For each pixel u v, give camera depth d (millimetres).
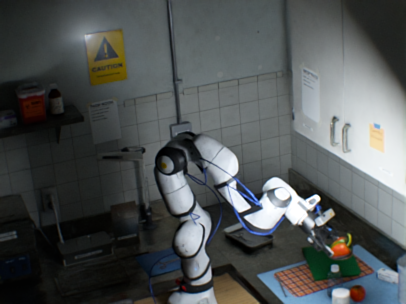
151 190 3731
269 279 3145
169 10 3463
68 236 3604
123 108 3546
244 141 3854
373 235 3301
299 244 3413
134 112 3573
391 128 2465
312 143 3736
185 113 3678
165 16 3489
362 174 3340
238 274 3238
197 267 2835
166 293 3088
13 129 3164
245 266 3265
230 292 3060
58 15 3291
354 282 3061
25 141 3405
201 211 2838
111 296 3120
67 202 3576
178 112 3636
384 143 2523
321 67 2827
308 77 2938
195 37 3579
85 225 3622
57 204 3528
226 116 3771
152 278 3226
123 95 3526
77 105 3452
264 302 3016
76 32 3347
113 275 3268
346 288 3023
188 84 3639
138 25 3451
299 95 3042
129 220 3462
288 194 2638
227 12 3604
